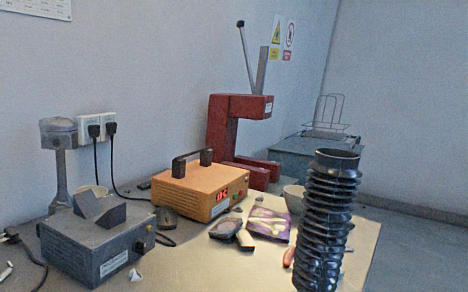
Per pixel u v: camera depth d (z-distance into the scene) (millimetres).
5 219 839
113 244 637
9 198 836
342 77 3137
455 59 2716
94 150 964
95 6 927
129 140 1156
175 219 858
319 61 2998
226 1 1491
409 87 2868
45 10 809
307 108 3026
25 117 824
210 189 873
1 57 751
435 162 2875
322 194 535
